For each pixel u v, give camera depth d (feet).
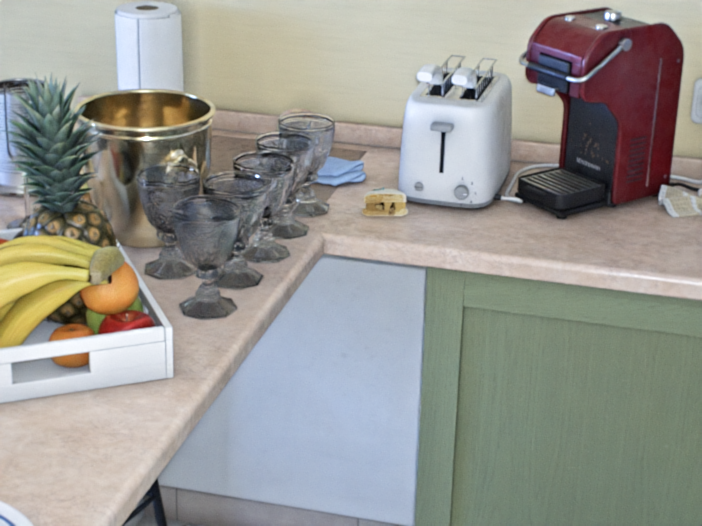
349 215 7.639
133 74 8.526
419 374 9.302
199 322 6.364
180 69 8.645
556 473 7.627
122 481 5.124
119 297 5.818
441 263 7.266
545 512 7.732
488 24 8.341
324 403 9.565
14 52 9.192
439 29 8.426
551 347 7.365
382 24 8.503
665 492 7.504
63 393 5.715
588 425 7.475
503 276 7.260
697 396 7.259
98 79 9.110
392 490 9.681
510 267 7.178
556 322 7.307
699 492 7.454
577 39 7.411
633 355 7.266
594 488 7.602
